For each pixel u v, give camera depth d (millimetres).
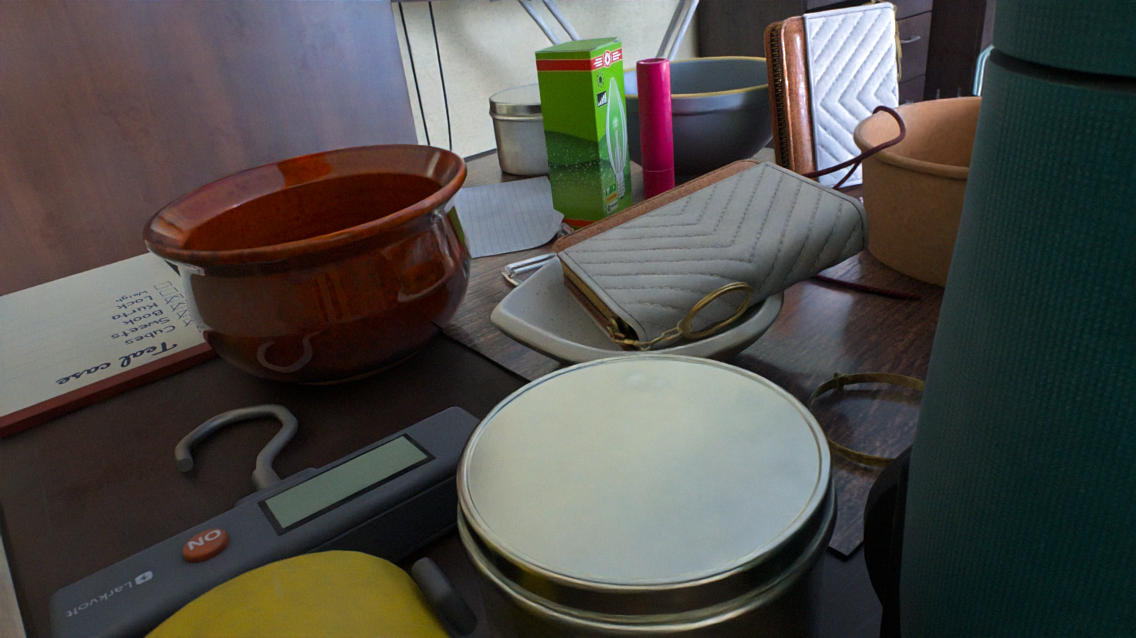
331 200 396
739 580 145
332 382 334
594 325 332
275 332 295
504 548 155
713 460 174
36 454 309
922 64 2779
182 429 315
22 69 1261
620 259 303
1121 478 98
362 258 294
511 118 572
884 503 168
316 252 278
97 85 1328
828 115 469
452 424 254
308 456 289
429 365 343
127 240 1434
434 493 231
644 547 152
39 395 343
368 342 306
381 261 299
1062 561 108
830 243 289
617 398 201
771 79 472
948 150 441
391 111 1644
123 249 1435
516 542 157
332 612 136
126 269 484
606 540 155
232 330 300
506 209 524
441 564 231
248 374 352
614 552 152
